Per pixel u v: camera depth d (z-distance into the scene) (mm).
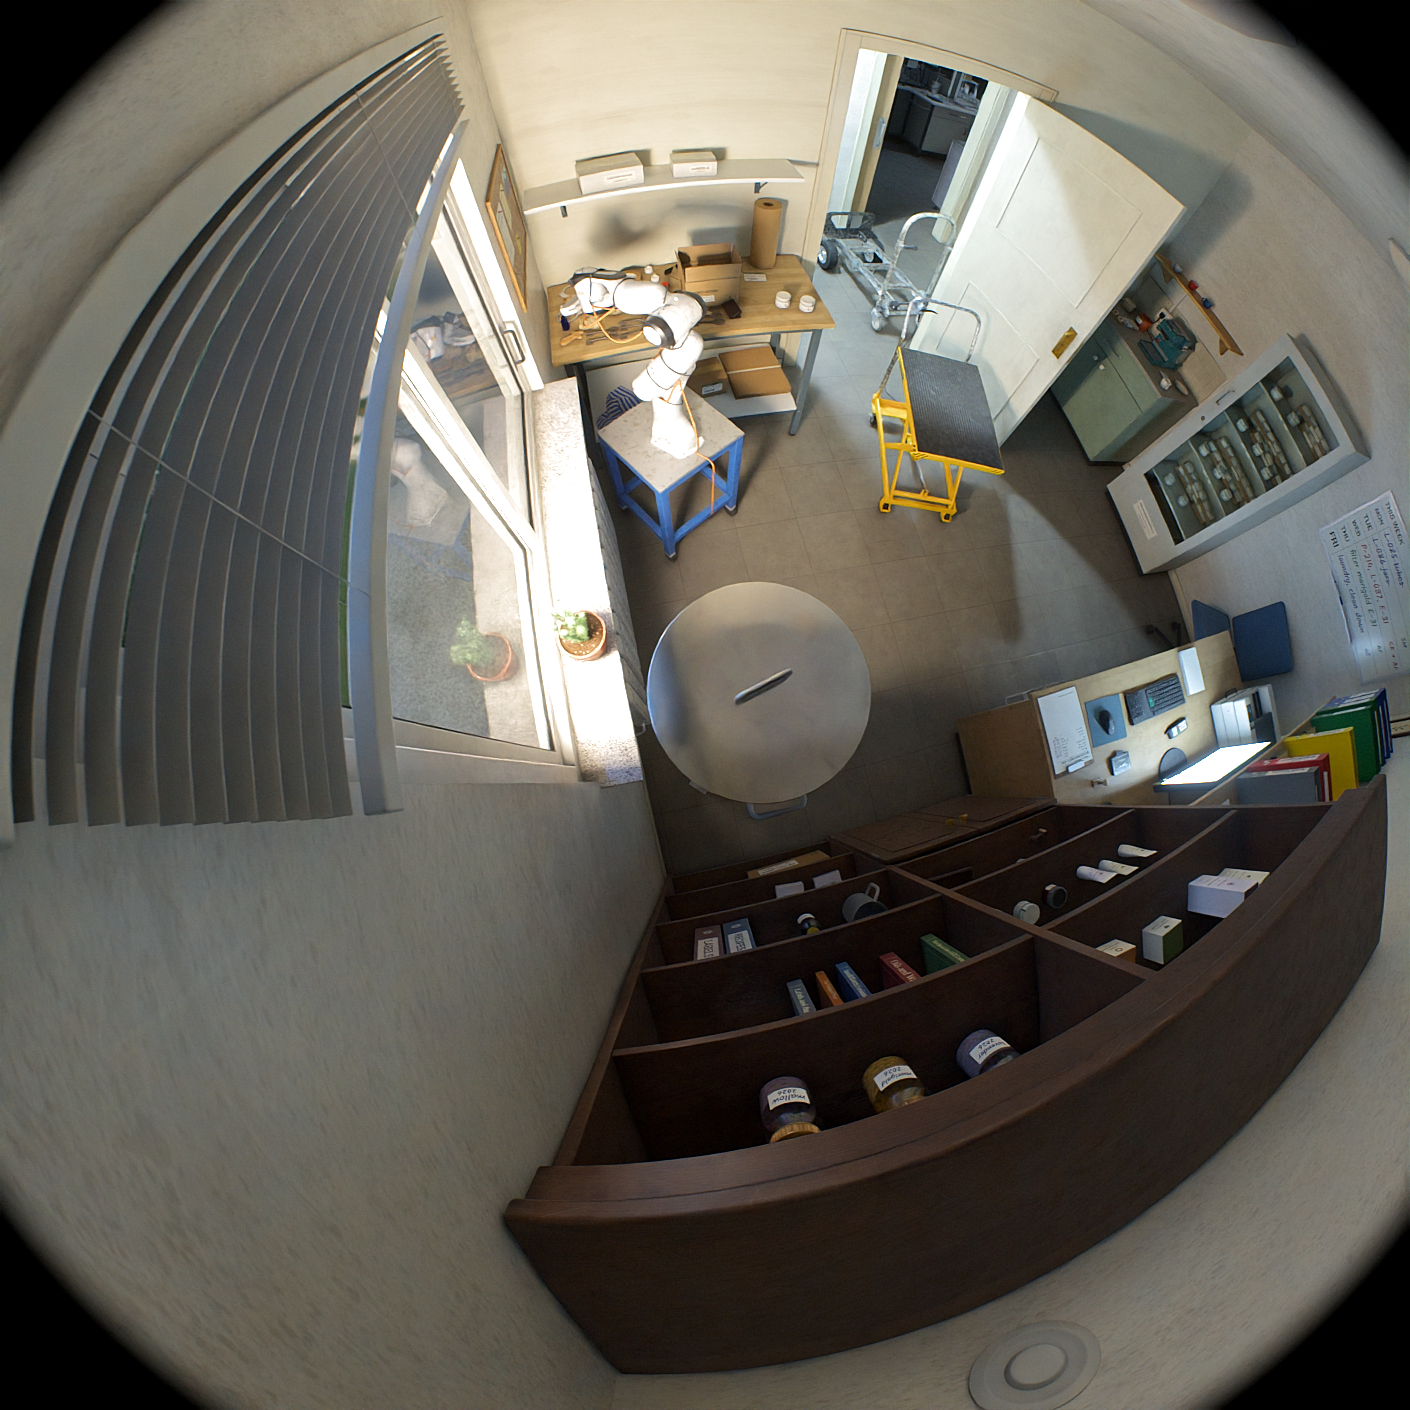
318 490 288
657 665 813
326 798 254
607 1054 657
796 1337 225
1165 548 2233
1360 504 926
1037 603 2517
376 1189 175
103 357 71
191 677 171
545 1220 264
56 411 55
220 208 114
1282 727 1770
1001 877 1072
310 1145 152
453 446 865
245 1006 164
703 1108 642
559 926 739
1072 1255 230
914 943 1047
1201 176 775
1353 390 701
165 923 132
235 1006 157
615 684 1395
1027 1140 275
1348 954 278
